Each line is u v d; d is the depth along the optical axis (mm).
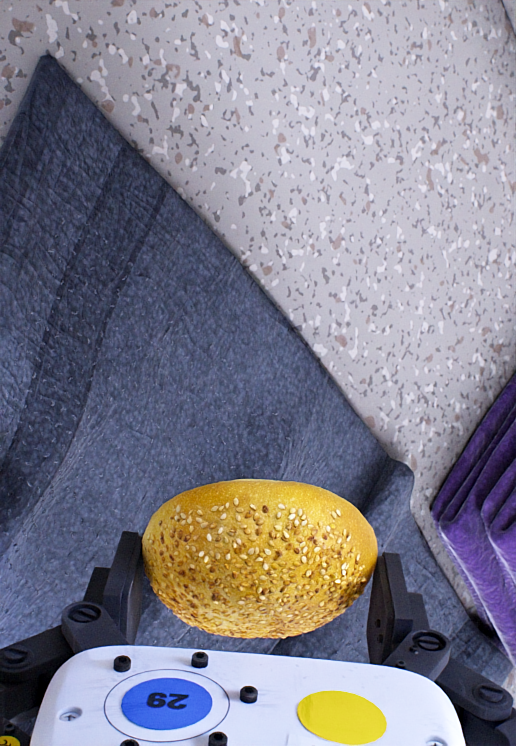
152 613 459
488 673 663
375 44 546
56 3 416
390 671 254
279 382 523
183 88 465
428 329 613
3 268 411
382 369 589
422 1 566
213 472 501
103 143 434
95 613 283
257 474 509
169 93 461
